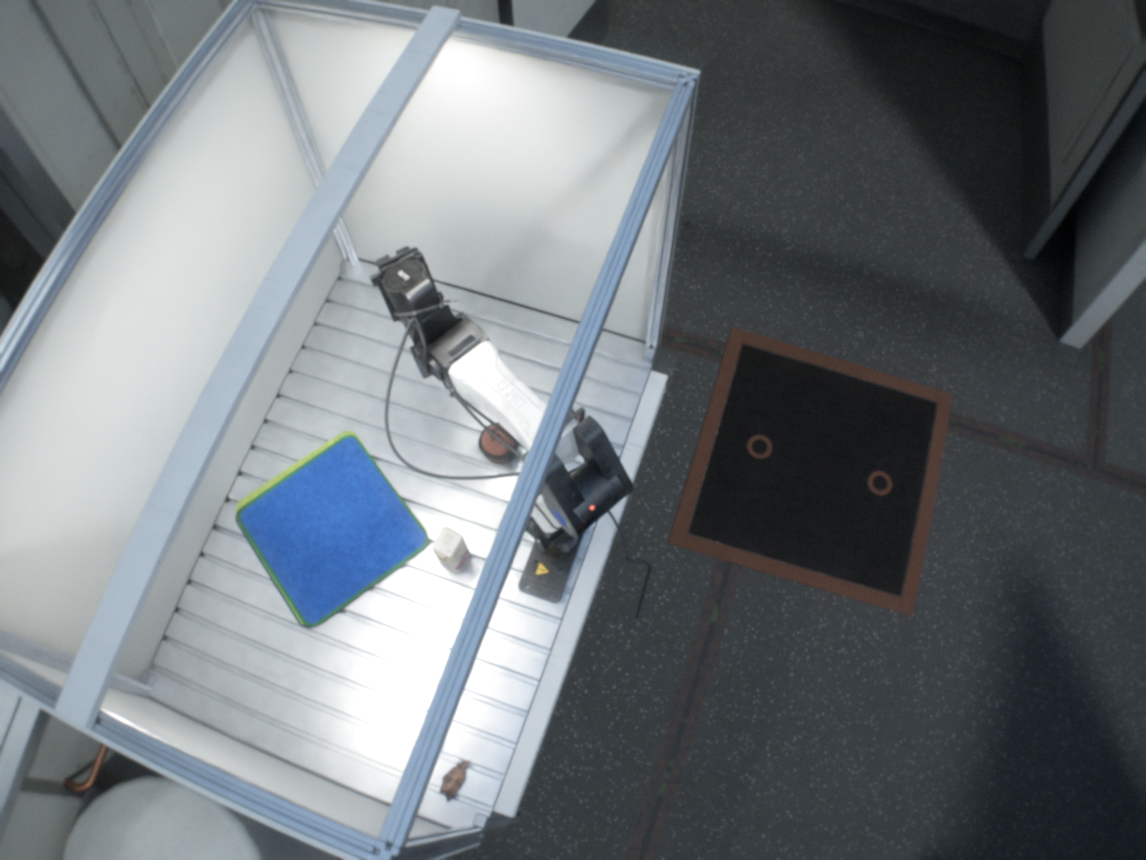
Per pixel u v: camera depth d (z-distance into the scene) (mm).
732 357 2571
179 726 1115
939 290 2666
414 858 746
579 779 2130
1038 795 2081
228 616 1387
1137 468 2433
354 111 1244
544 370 1554
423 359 1121
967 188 2826
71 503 1051
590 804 2106
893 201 2798
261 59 1151
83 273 951
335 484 1465
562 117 1122
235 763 978
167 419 1224
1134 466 2436
